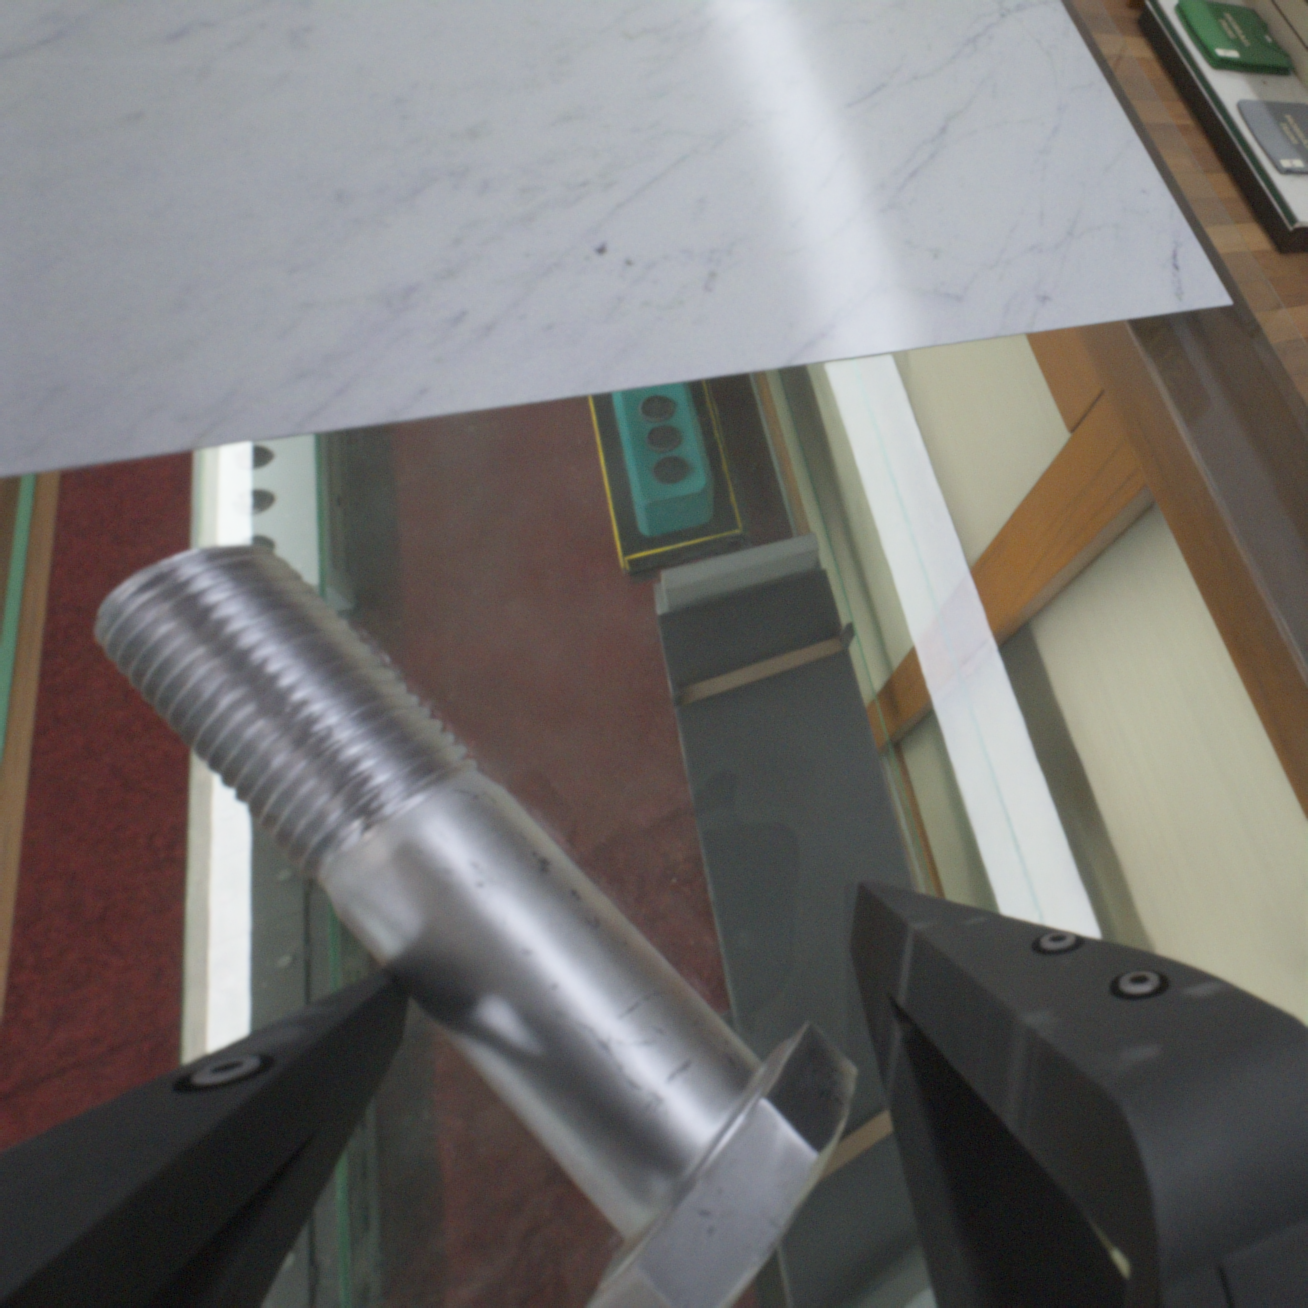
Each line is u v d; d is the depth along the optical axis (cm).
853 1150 24.7
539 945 9.1
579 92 17.8
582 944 9.3
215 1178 6.2
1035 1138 6.8
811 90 20.9
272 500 54.8
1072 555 29.0
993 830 50.6
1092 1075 6.3
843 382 55.1
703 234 17.2
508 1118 50.7
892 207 19.9
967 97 23.4
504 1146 50.0
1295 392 24.3
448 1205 48.0
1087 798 37.9
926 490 43.7
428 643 61.6
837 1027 26.2
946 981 8.7
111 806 50.8
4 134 12.8
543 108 17.2
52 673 52.8
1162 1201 5.5
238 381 12.4
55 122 13.2
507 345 14.3
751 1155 8.5
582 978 9.1
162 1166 5.6
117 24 14.5
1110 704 34.4
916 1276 23.3
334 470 59.5
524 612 65.2
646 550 49.6
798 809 29.0
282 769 9.2
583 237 16.0
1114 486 25.6
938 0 25.4
